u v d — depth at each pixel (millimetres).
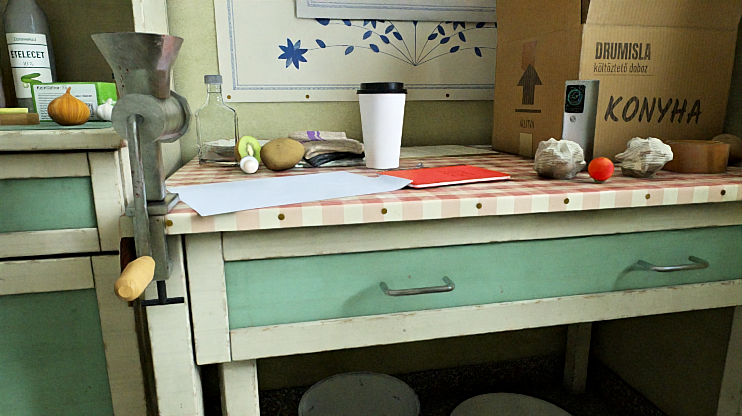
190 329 628
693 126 969
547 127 977
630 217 724
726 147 804
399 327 686
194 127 1208
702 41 931
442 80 1306
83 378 766
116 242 725
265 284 639
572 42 891
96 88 896
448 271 690
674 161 829
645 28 895
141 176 509
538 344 1562
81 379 766
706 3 907
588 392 1552
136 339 763
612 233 725
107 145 681
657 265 762
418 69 1286
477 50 1308
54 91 897
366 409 1219
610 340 1481
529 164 942
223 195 659
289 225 589
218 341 636
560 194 656
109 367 764
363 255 658
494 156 1079
